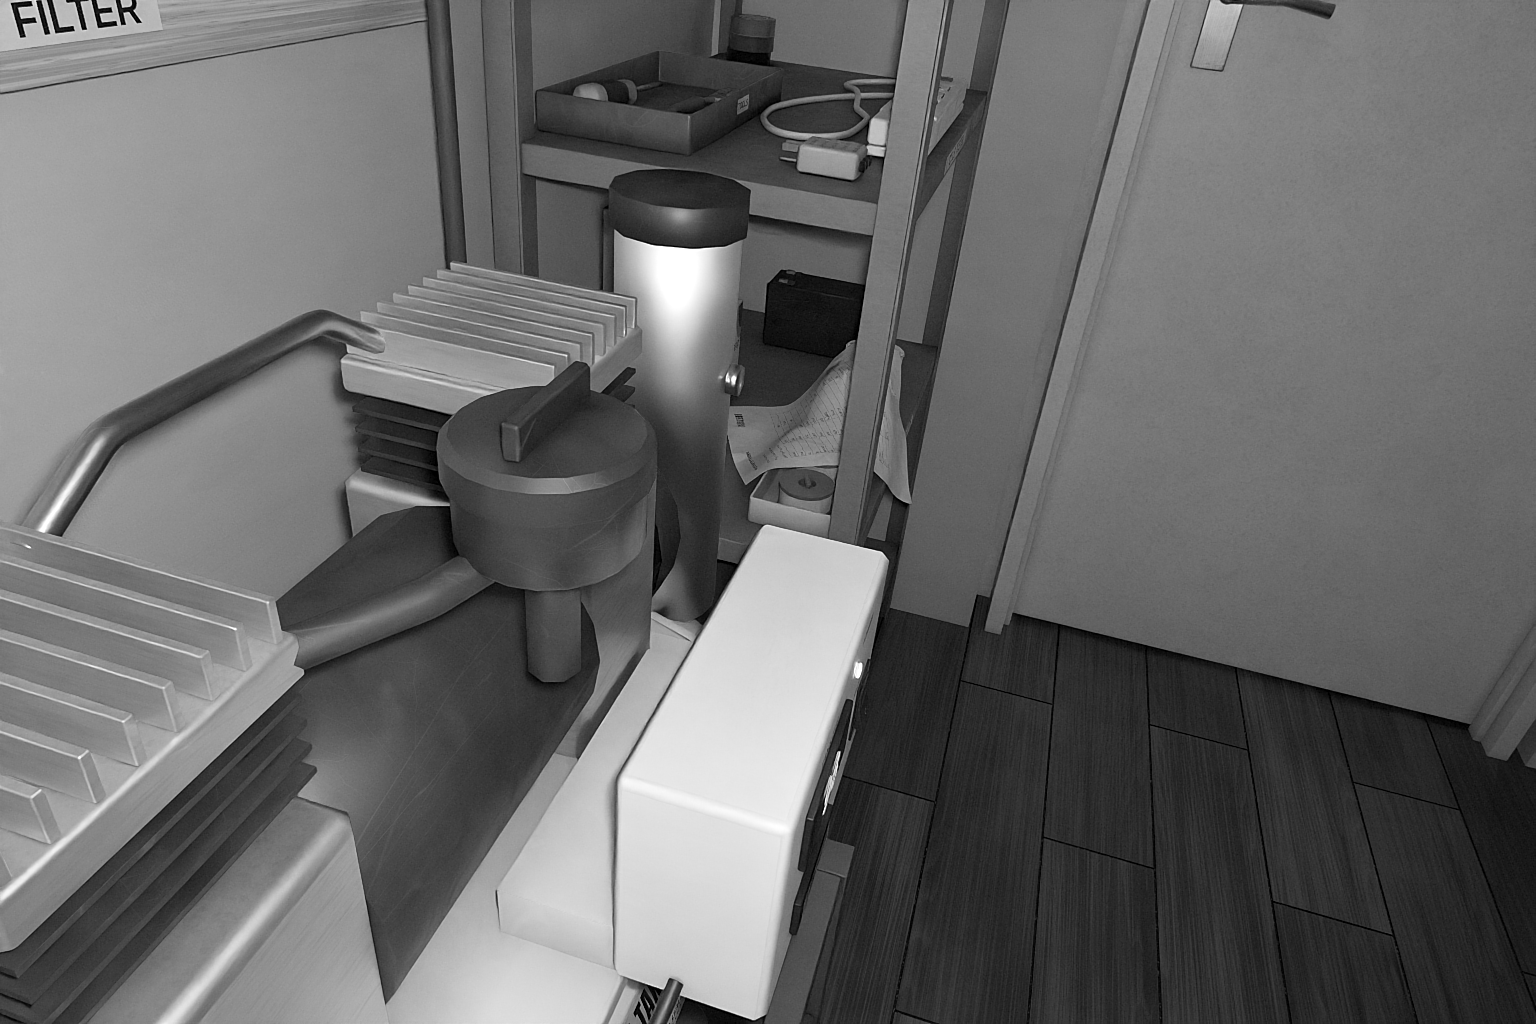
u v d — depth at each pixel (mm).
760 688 483
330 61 712
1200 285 1473
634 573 626
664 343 664
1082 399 1607
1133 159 1388
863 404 918
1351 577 1627
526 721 502
